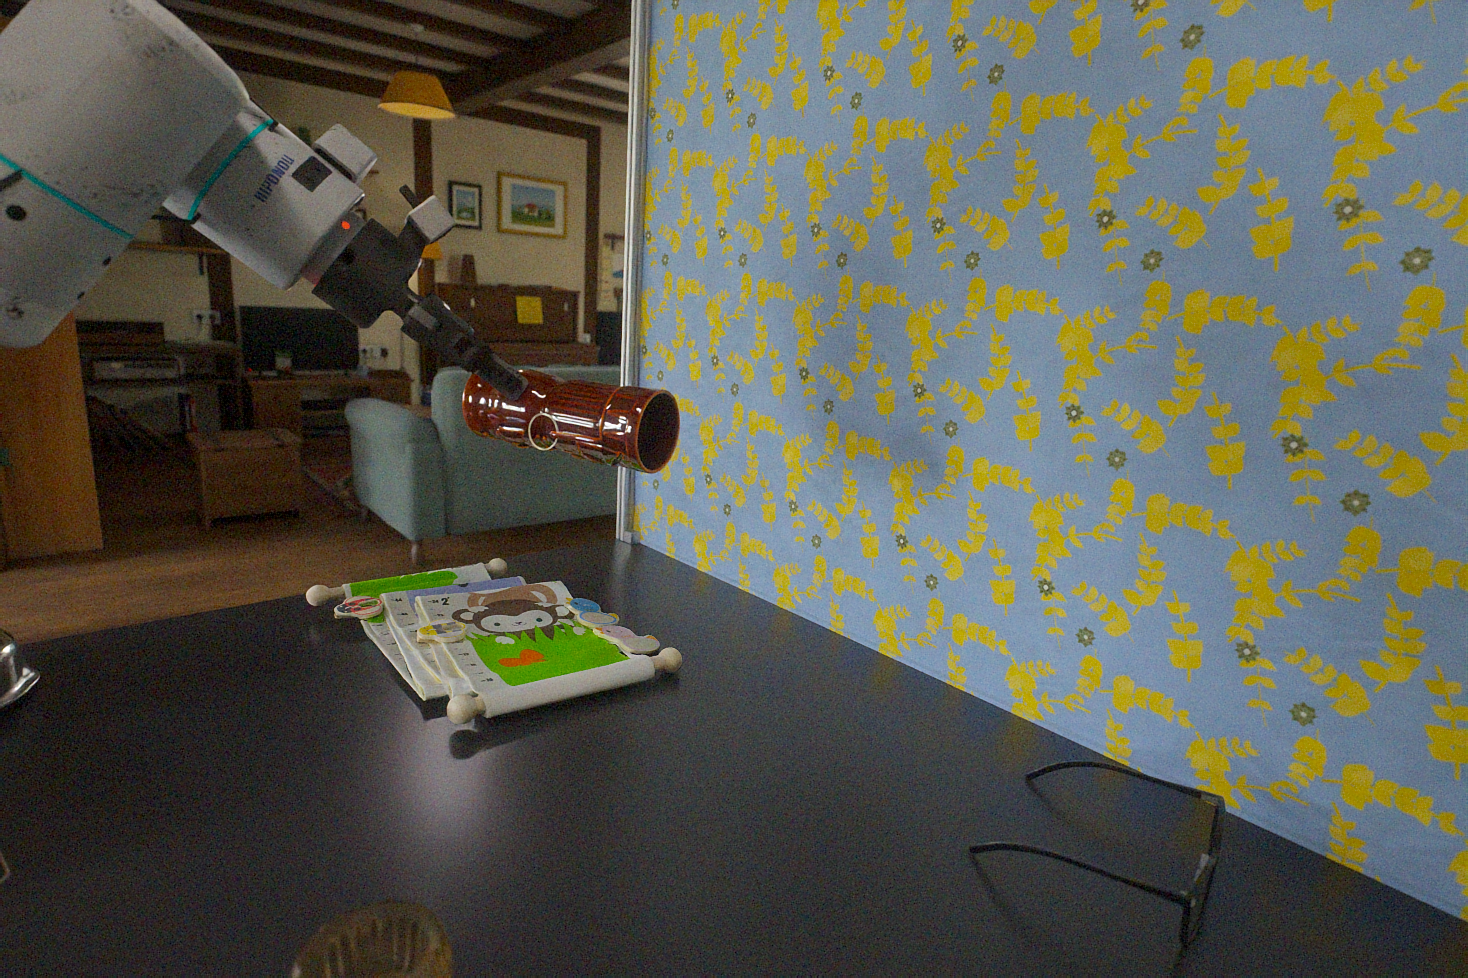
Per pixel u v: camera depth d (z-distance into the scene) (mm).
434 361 6345
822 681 804
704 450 1076
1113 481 668
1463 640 512
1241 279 583
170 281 5163
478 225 6323
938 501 801
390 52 5247
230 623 857
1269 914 520
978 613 780
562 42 4490
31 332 461
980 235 736
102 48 423
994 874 541
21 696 691
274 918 469
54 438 3216
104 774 592
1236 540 603
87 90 424
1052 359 697
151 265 5084
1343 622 558
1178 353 620
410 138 5888
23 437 3156
